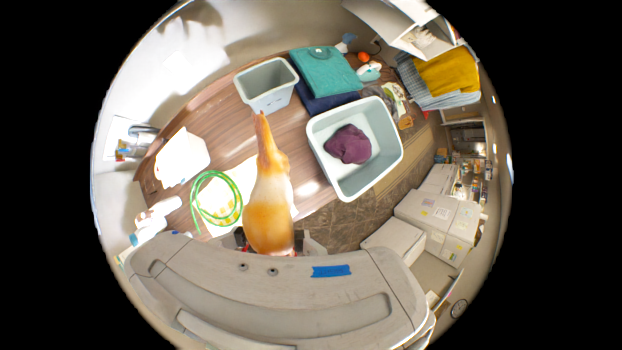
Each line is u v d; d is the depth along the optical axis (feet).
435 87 1.031
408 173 6.035
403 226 4.692
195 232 1.355
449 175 4.279
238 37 0.693
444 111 6.341
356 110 1.386
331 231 5.378
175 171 0.851
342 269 0.177
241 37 0.717
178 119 1.076
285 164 0.505
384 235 5.089
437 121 6.833
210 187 1.359
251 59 1.225
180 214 1.283
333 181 1.174
